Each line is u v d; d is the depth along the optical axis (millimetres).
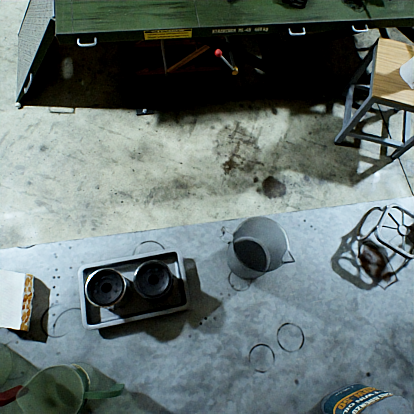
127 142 1873
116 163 1823
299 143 1973
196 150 1895
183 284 723
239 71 2119
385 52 1679
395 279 799
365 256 812
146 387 675
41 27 1580
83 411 651
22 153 1794
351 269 799
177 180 1821
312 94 2108
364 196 1890
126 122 1917
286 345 727
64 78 1983
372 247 822
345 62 2225
